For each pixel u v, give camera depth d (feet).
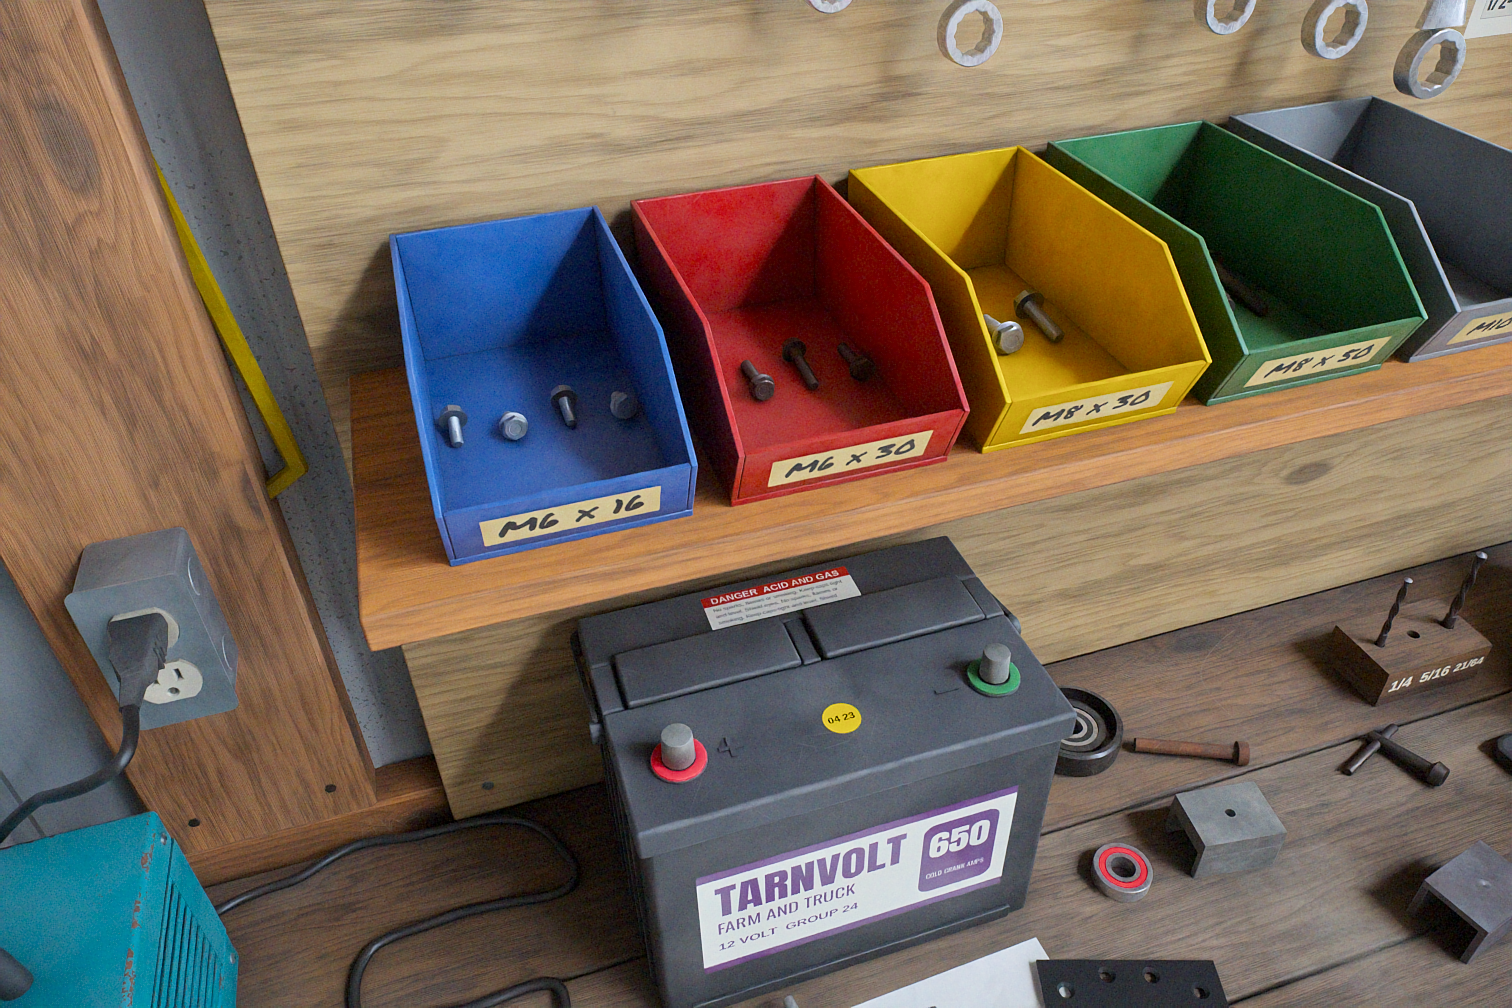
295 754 2.452
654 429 1.697
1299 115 2.190
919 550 2.441
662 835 1.879
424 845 2.627
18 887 1.939
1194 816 2.497
